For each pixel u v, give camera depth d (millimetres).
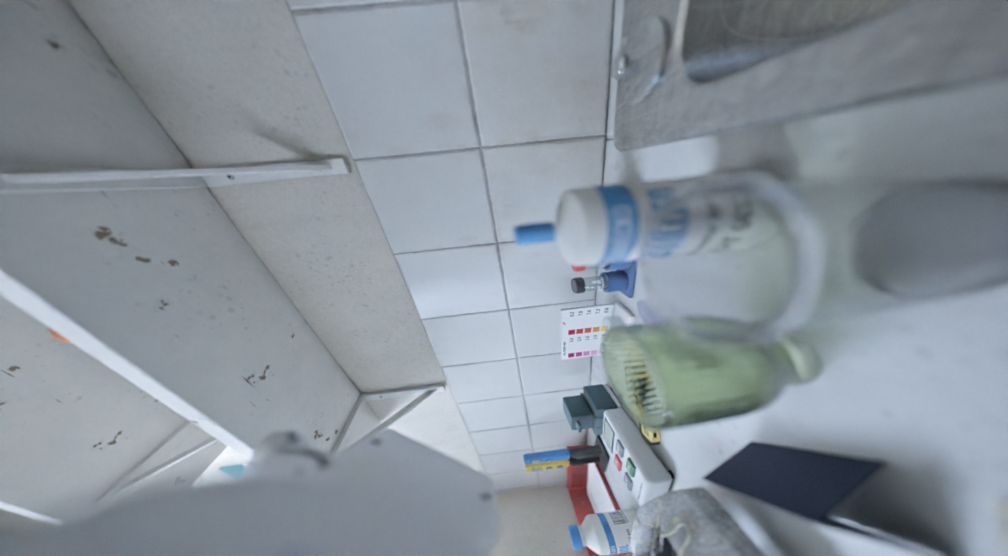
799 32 211
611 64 308
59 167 225
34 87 220
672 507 249
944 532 127
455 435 732
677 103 225
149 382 258
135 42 271
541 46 294
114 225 251
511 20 280
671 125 235
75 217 228
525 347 554
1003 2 88
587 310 405
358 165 343
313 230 391
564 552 793
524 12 278
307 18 267
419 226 394
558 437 773
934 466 126
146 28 266
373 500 64
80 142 240
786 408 189
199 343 301
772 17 207
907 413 131
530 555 794
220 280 339
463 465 180
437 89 307
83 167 239
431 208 381
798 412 181
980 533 116
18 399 382
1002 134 94
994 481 110
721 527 215
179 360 280
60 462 406
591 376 628
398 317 492
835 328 152
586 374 621
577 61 304
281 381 399
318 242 401
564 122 336
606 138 356
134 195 271
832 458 161
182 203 313
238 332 349
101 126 256
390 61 290
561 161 361
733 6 203
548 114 330
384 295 463
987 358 106
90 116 250
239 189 353
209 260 331
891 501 143
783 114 152
